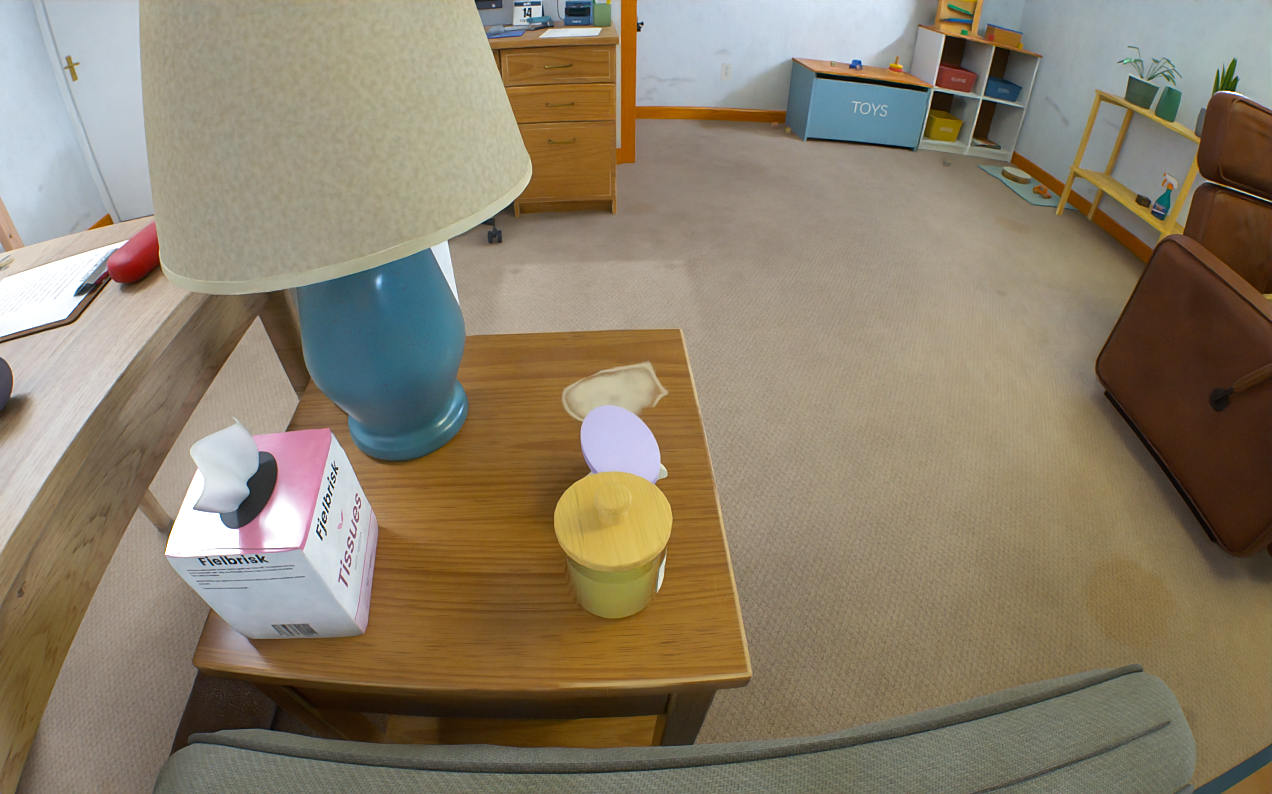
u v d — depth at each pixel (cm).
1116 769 28.9
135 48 207.9
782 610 106.5
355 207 30.0
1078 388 155.7
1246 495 92.8
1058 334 178.0
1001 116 333.4
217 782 29.9
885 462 134.2
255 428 142.7
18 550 28.9
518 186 39.1
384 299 43.2
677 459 55.1
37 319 49.5
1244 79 149.3
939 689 92.1
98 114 226.3
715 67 329.6
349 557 40.5
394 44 27.6
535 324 176.1
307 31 24.5
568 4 210.6
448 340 49.3
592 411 51.6
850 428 142.9
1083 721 32.2
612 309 181.9
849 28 309.3
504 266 203.3
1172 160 204.0
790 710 91.7
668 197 249.9
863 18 304.1
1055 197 288.7
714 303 184.9
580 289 190.9
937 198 267.0
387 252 32.0
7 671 28.2
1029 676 91.6
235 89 24.7
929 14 298.5
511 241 218.1
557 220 231.7
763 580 111.6
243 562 32.8
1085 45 244.0
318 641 40.6
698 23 309.8
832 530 120.0
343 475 41.6
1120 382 137.2
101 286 54.2
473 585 45.0
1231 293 96.2
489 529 49.1
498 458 55.2
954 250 222.0
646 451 48.3
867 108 308.2
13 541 28.5
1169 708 31.5
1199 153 105.5
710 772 33.5
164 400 52.3
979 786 30.1
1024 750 31.4
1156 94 203.6
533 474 53.7
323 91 26.4
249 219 28.4
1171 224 190.2
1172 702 31.9
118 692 85.9
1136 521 116.6
